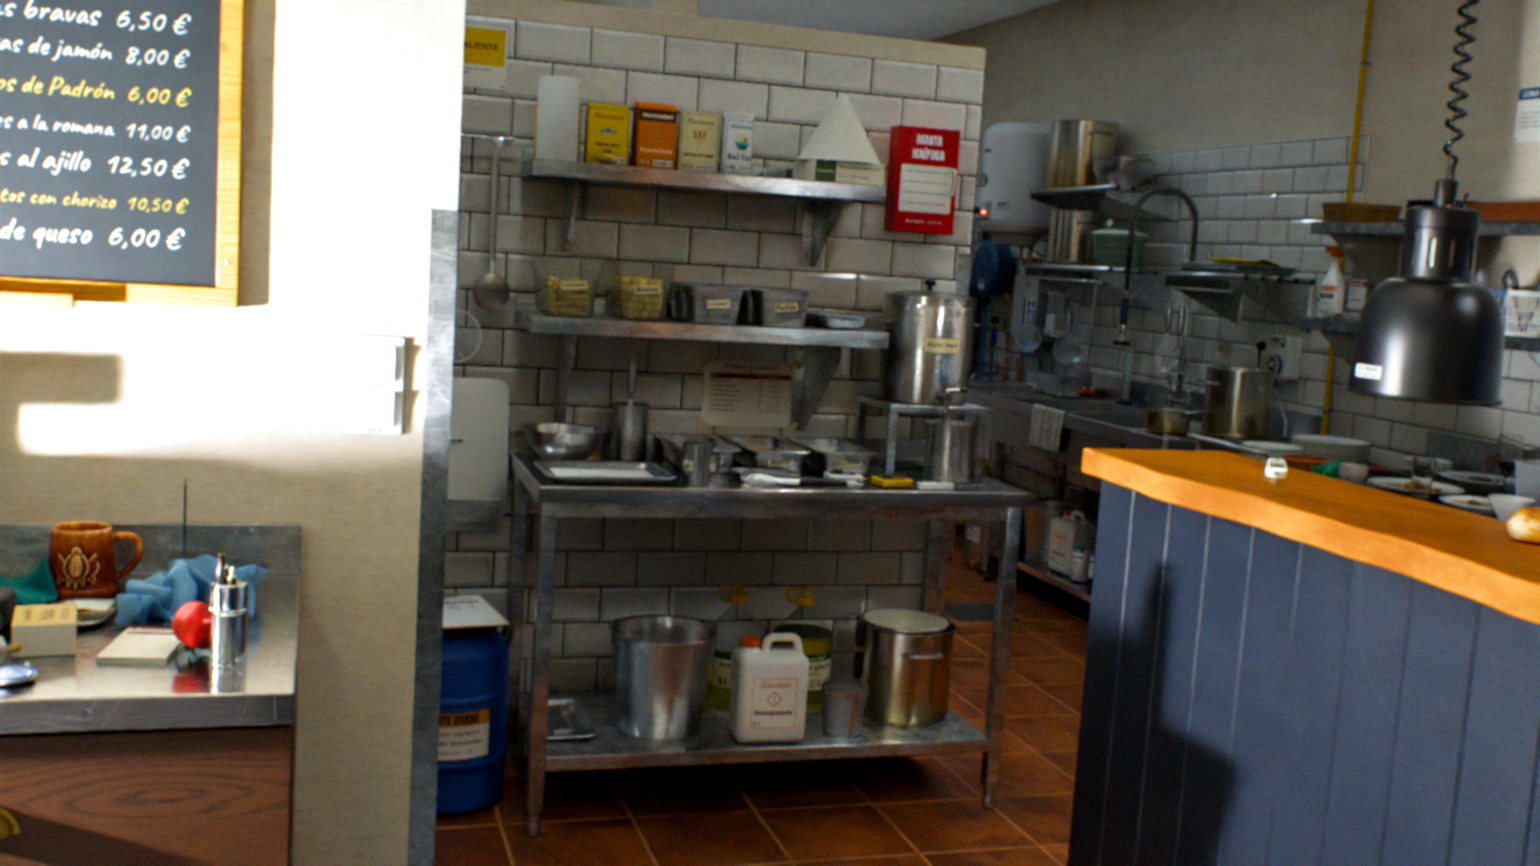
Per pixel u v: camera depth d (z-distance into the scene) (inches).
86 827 66.61
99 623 76.91
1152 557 98.24
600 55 156.65
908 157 165.47
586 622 164.67
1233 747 89.17
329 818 93.51
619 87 157.69
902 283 170.24
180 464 88.08
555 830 144.69
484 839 141.48
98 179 84.18
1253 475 95.88
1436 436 196.95
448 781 145.27
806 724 157.40
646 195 160.08
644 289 148.70
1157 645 97.61
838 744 151.59
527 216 156.82
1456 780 71.93
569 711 155.08
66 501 86.50
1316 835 81.68
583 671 165.13
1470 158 195.46
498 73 153.68
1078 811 106.77
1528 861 67.55
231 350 88.07
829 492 146.42
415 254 90.47
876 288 169.37
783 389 167.54
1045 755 176.41
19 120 82.60
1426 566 72.76
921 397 161.28
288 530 89.85
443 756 144.82
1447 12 200.14
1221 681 90.50
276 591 85.91
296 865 93.29
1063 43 303.49
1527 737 67.78
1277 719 85.20
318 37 87.19
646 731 149.25
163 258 85.74
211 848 68.36
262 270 87.99
